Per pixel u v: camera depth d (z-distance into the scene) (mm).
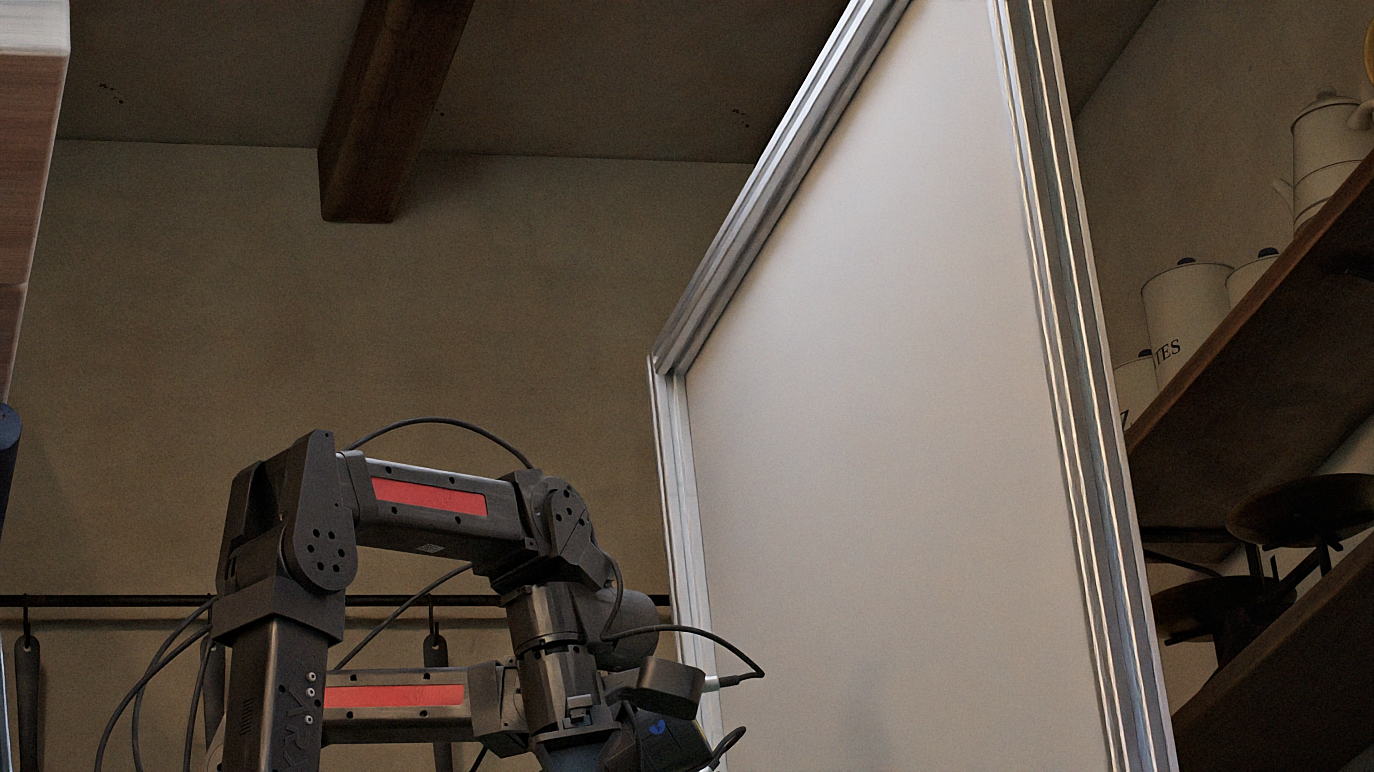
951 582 2529
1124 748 2144
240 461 4117
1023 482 2395
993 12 2387
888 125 2684
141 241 4208
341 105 4147
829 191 2822
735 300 3072
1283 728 3538
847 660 2753
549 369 4278
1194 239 4091
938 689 2551
